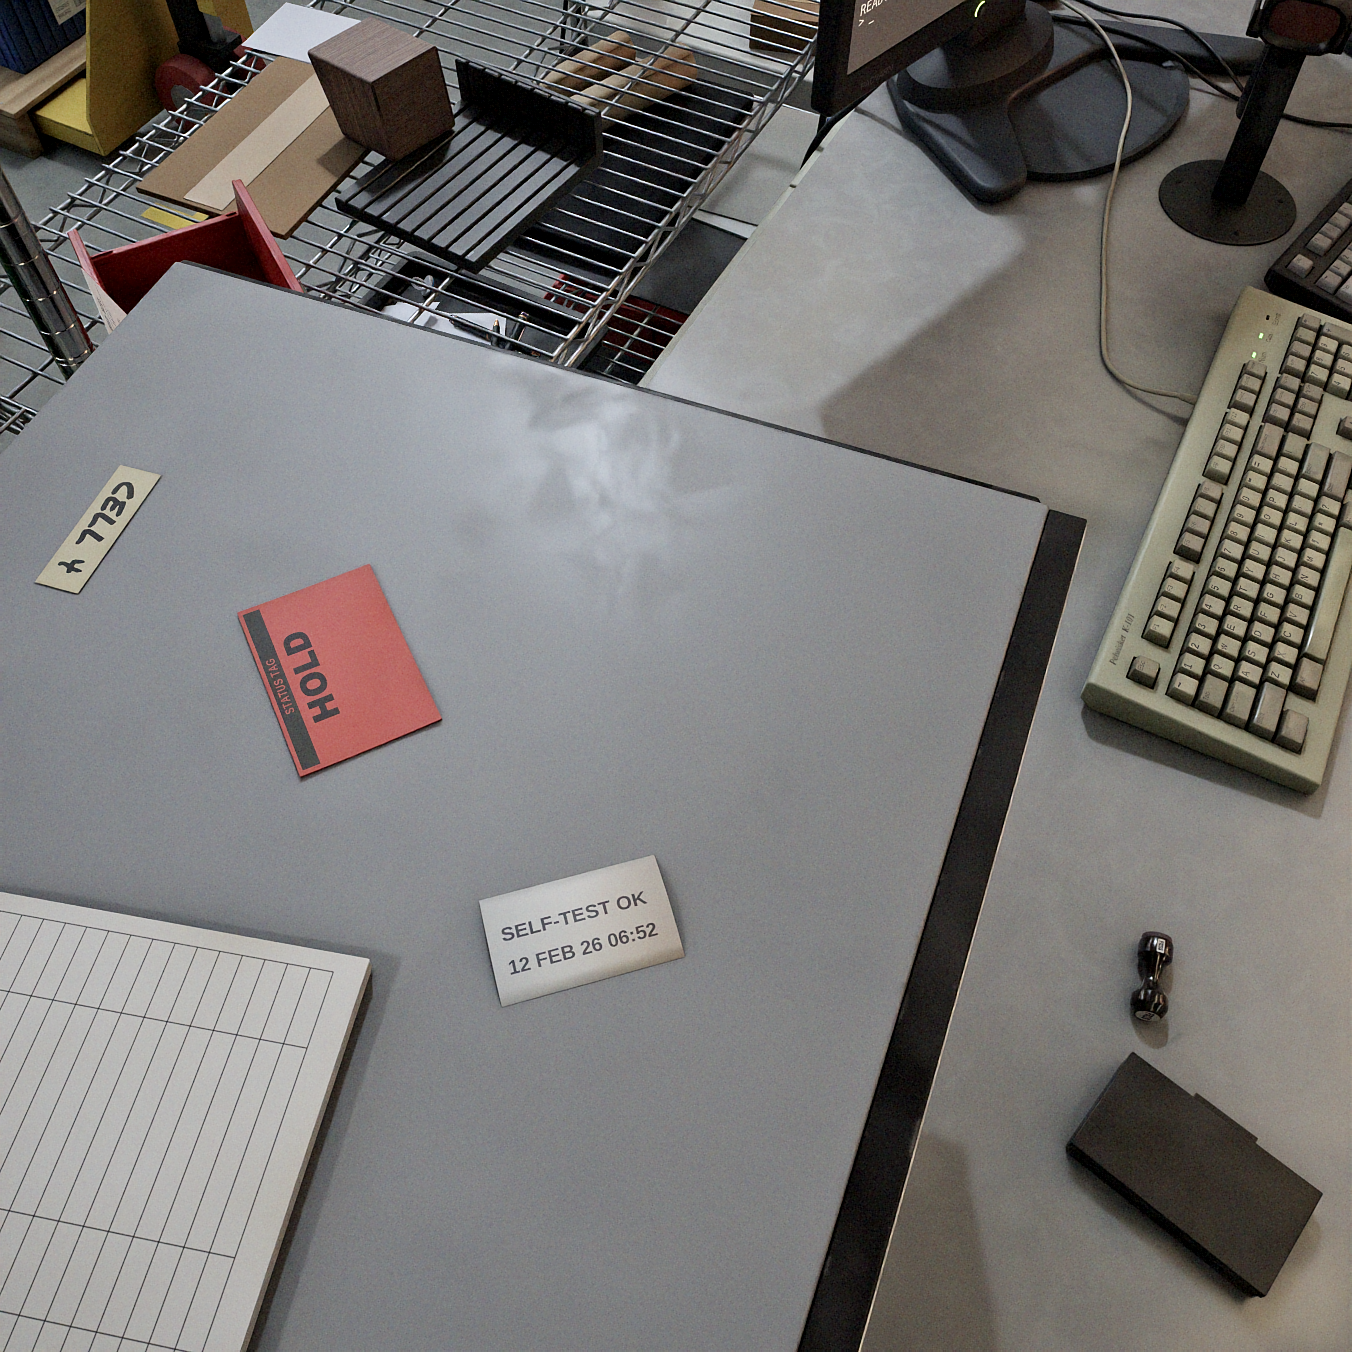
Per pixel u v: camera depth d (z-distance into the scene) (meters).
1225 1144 0.721
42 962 0.377
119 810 0.412
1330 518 0.957
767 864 0.402
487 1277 0.337
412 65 1.167
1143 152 1.239
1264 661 0.886
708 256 1.652
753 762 0.422
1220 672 0.878
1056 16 1.336
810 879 0.399
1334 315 1.109
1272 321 1.075
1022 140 1.247
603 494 0.486
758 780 0.418
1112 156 1.233
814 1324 0.333
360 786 0.417
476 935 0.389
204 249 1.116
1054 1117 0.747
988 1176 0.730
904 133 1.266
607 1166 0.352
